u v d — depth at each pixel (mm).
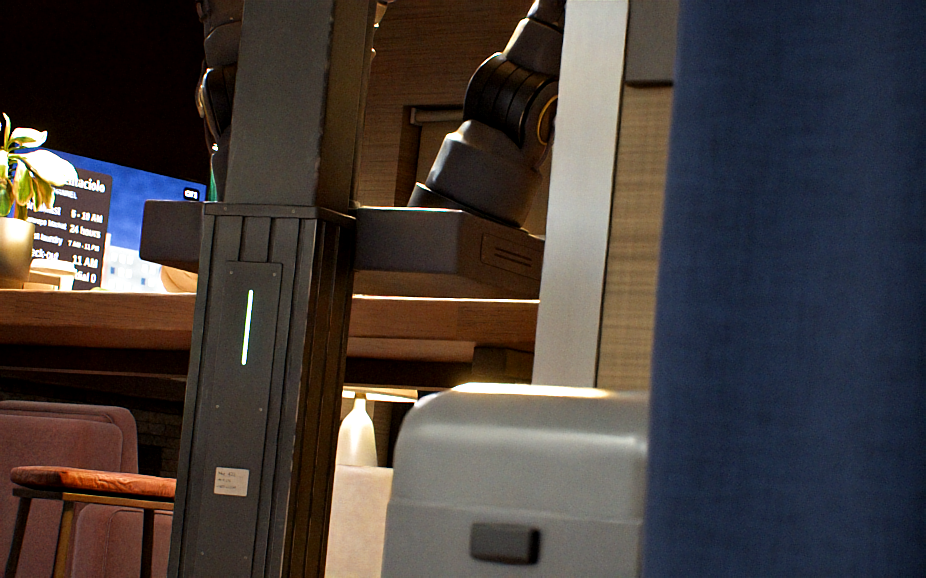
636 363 1584
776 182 942
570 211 1627
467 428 1300
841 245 921
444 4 10095
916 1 906
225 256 3322
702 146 954
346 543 5758
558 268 1627
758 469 932
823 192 931
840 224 923
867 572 892
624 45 1618
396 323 3840
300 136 3314
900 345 893
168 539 6808
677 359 950
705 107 956
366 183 10222
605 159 1616
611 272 1605
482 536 1272
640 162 1602
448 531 1294
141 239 3485
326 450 3320
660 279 961
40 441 6848
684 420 946
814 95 938
